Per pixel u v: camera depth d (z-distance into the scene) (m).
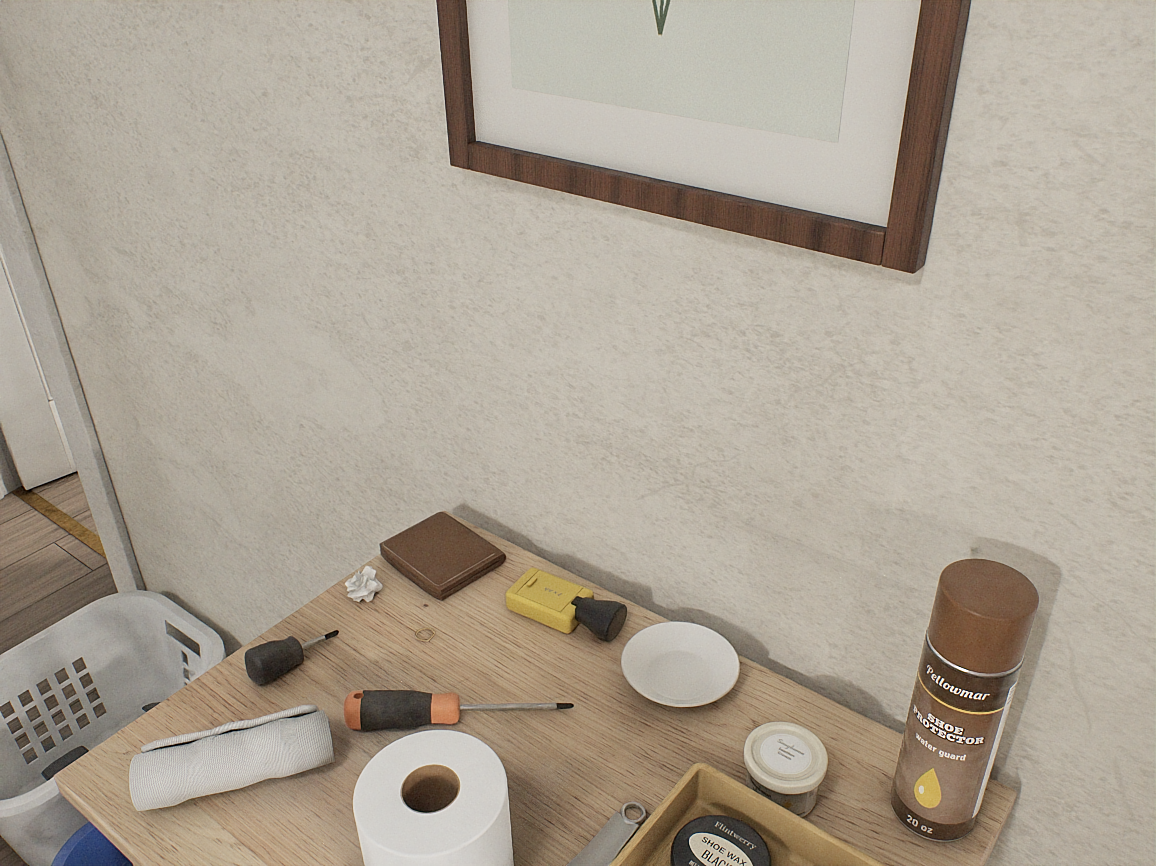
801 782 0.779
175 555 1.823
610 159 0.825
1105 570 0.718
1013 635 0.672
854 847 0.783
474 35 0.858
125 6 1.178
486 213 0.953
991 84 0.627
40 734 1.931
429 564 1.062
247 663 0.930
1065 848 0.847
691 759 0.859
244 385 1.391
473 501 1.168
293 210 1.144
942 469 0.765
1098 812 0.811
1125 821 0.799
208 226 1.272
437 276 1.036
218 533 1.662
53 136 1.427
